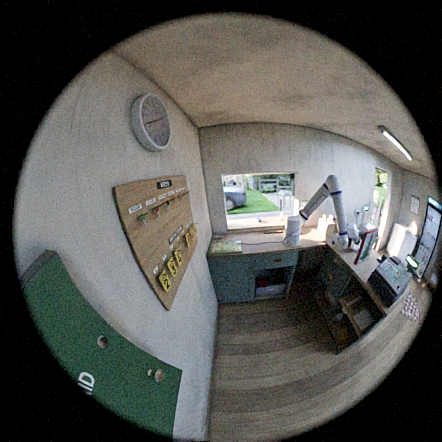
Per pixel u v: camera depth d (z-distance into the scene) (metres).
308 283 1.828
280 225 1.712
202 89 0.511
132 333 0.256
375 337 0.489
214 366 0.916
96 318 0.088
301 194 1.526
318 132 1.156
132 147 0.337
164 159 0.588
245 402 0.466
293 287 1.833
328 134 1.140
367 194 1.401
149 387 0.094
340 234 0.941
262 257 1.343
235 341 1.199
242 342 1.178
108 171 0.251
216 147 1.345
